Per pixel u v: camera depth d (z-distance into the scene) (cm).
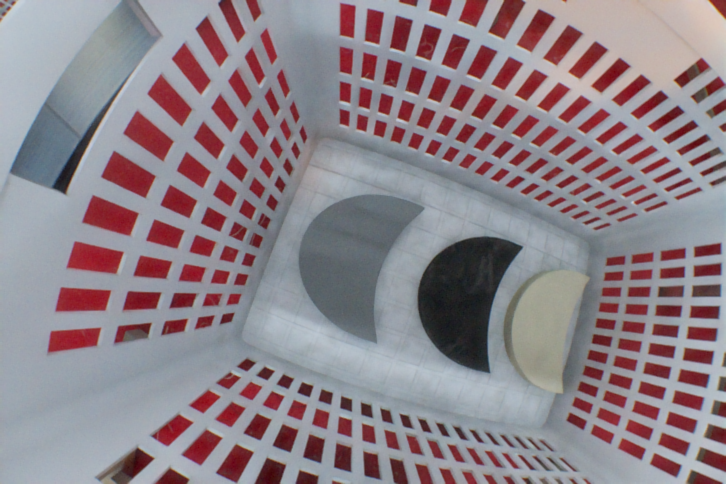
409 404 37.3
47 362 10.0
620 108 18.4
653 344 39.7
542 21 55.0
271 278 41.7
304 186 44.2
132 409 15.8
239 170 45.2
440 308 39.3
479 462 36.6
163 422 16.4
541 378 36.6
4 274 7.3
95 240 12.6
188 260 22.6
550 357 37.2
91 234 12.2
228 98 20.3
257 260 38.0
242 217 30.1
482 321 38.9
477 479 21.3
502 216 43.9
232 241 29.6
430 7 53.7
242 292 36.3
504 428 35.2
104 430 12.3
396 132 46.7
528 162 32.5
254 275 38.6
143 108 13.0
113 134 11.7
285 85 48.5
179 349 24.4
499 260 40.6
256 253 37.0
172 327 40.3
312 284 38.9
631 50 13.1
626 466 19.5
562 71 18.8
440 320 39.0
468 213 43.8
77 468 8.5
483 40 19.9
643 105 51.3
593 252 41.8
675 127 15.7
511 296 41.5
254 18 52.5
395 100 32.1
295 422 24.3
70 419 11.1
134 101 12.2
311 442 37.4
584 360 35.4
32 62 5.9
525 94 49.3
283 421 23.9
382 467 20.9
